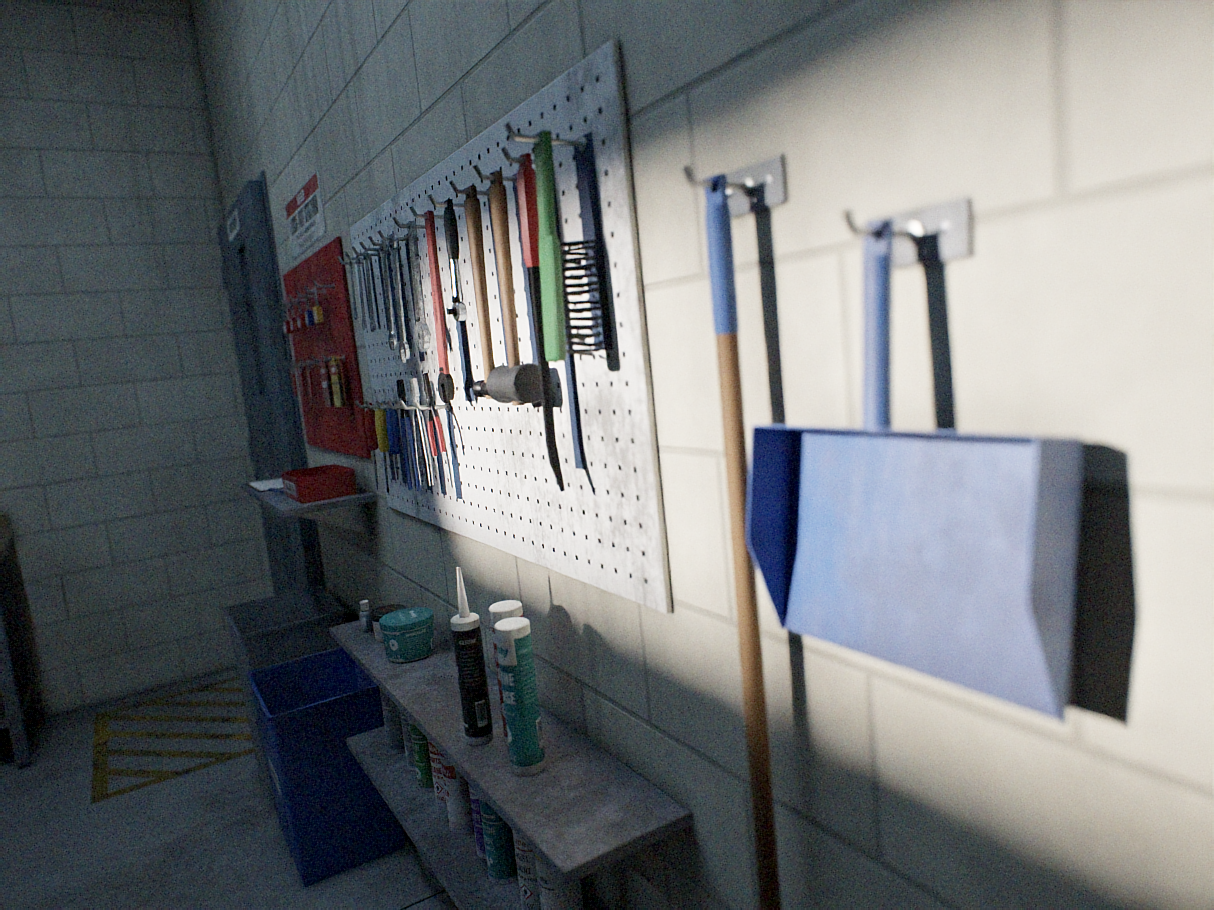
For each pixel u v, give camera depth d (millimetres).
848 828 849
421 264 1647
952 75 626
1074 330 577
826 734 856
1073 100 554
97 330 3600
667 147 936
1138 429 550
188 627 3852
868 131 699
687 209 922
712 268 808
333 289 2263
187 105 3735
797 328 805
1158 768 572
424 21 1480
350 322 2192
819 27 727
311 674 2534
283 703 2493
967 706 701
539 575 1413
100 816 2675
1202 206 500
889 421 650
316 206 2336
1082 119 551
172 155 3714
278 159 2677
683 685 1076
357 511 2344
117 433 3660
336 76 1991
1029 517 594
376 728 2253
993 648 618
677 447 1008
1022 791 667
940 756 733
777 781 938
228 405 3890
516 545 1449
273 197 2835
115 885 2287
